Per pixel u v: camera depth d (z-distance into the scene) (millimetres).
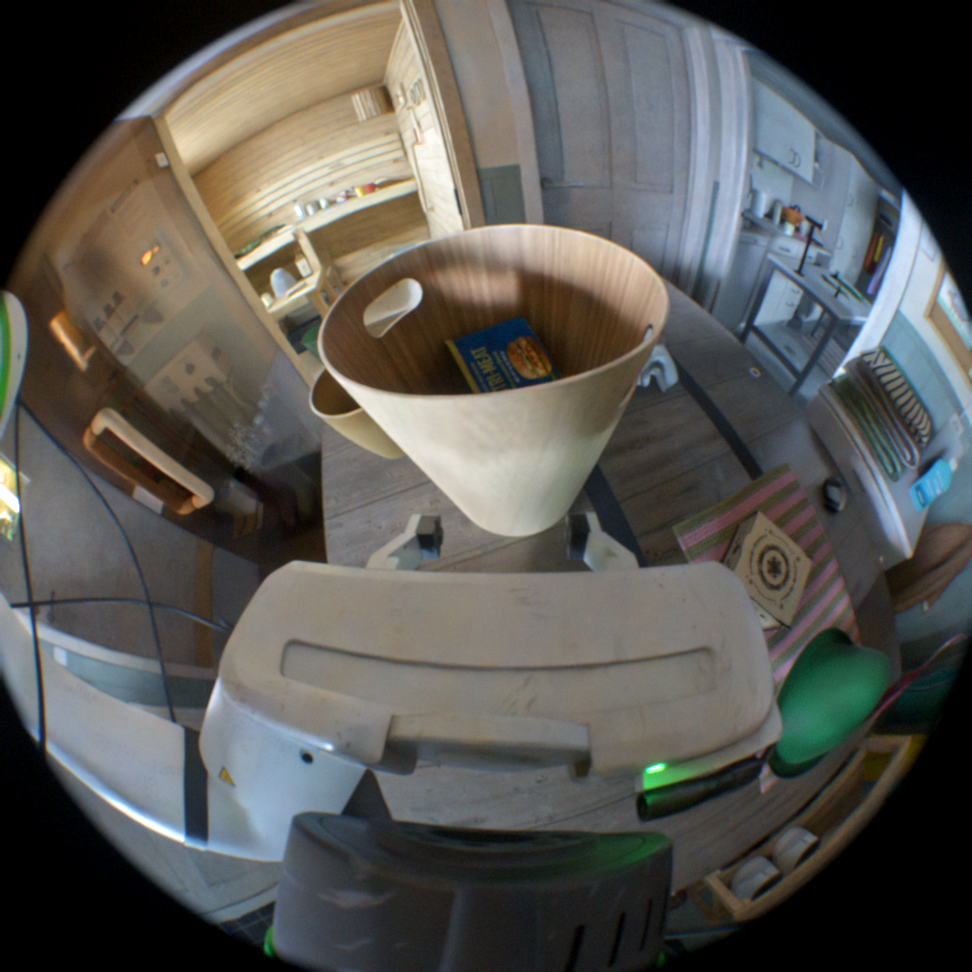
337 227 2139
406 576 114
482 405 139
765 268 1144
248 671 72
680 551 362
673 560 359
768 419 424
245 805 88
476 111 462
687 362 512
